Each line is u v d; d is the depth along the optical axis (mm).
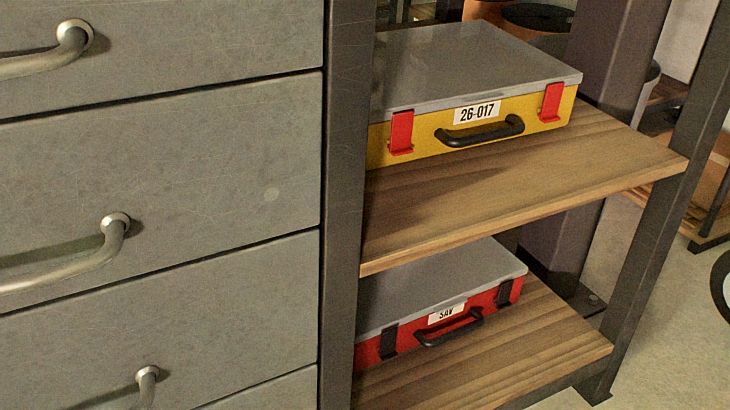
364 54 494
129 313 515
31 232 437
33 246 443
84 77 400
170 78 427
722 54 763
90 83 403
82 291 489
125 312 513
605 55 987
